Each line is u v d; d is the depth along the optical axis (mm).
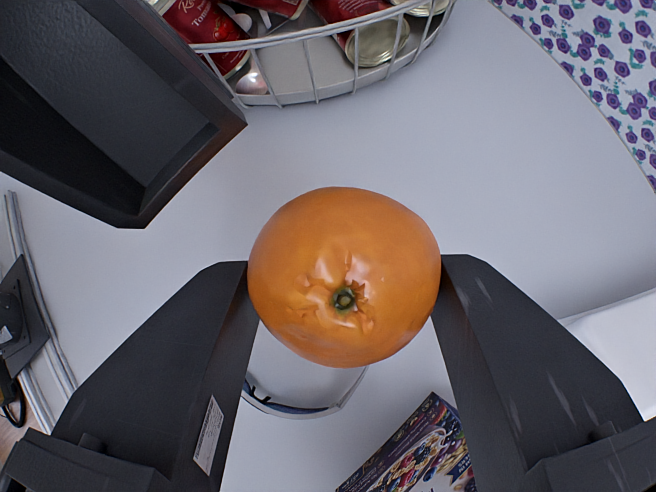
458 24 335
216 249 311
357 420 276
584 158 296
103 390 58
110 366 65
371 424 274
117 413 54
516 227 292
